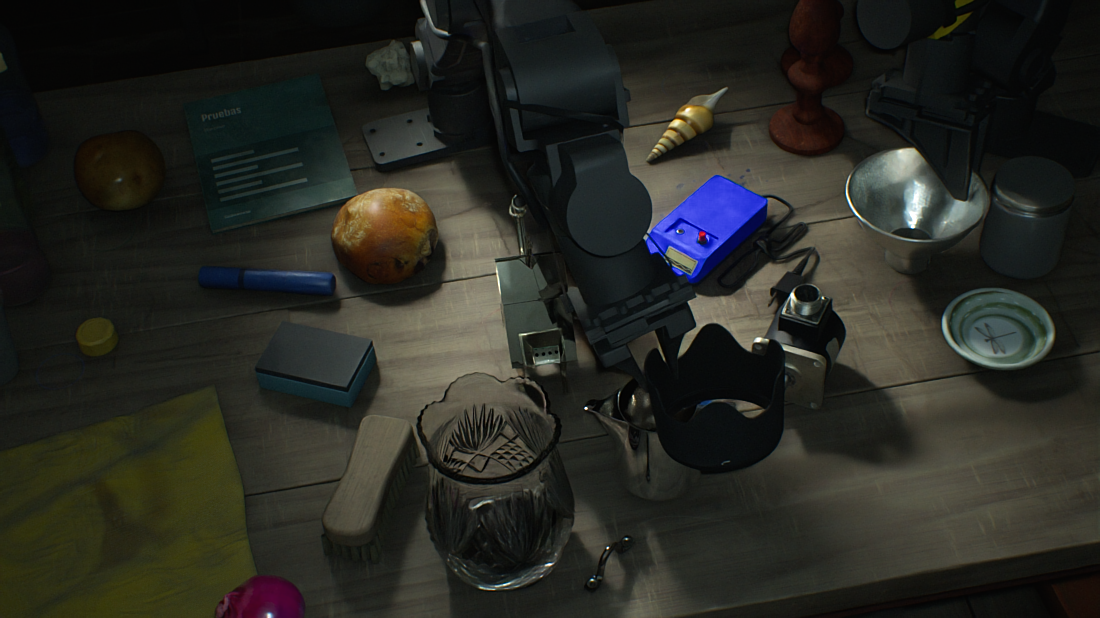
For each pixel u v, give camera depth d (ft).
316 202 5.171
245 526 4.308
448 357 4.698
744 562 4.140
